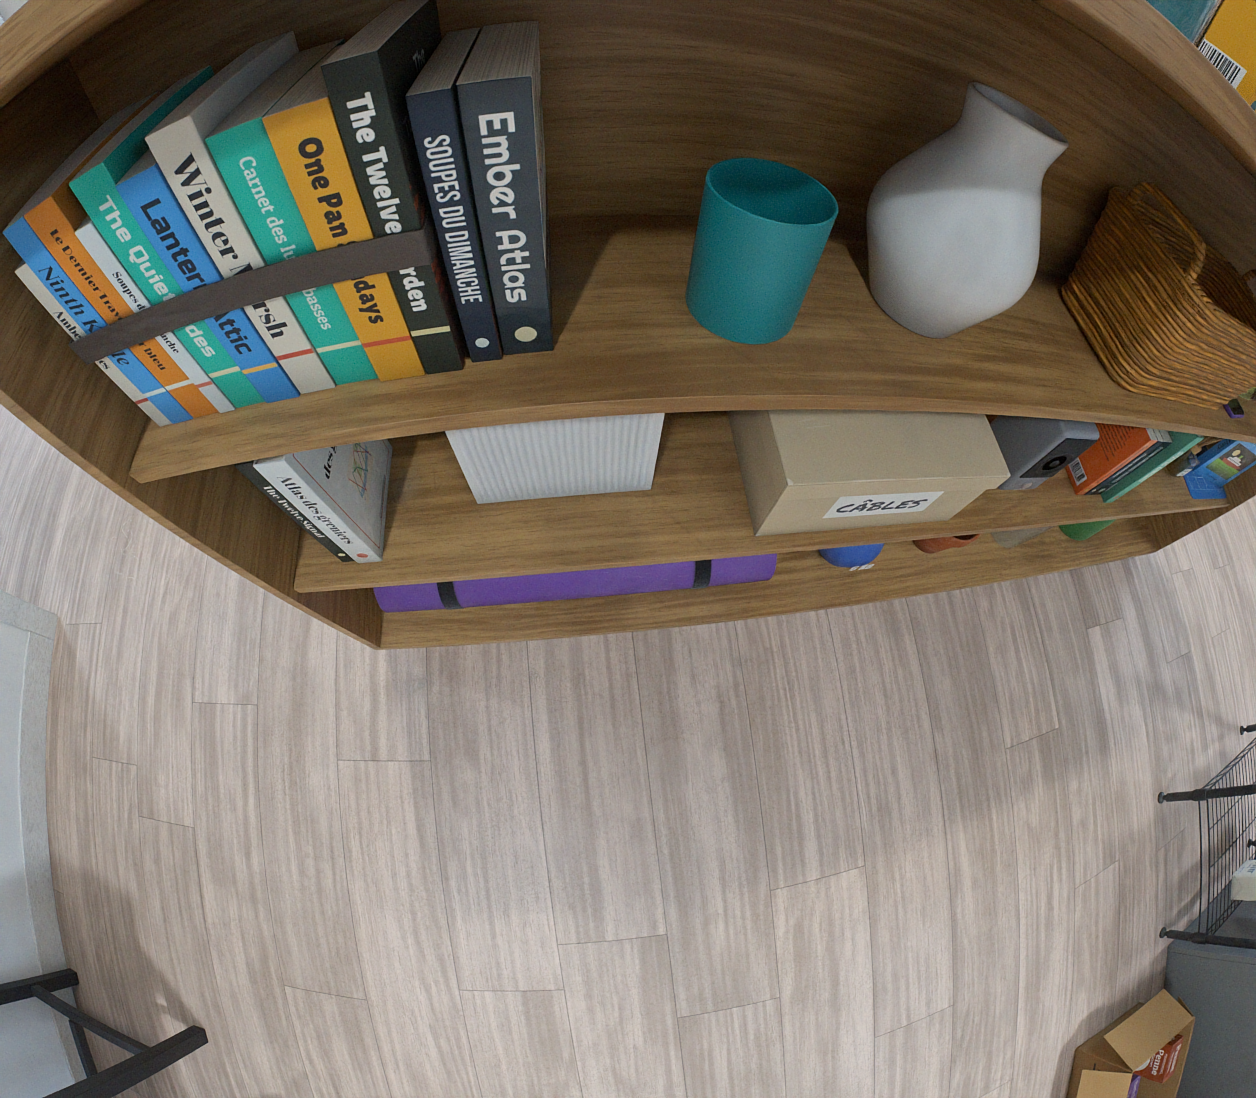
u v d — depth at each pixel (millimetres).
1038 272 422
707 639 912
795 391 320
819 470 475
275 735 795
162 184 137
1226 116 64
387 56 133
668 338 330
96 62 119
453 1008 642
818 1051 627
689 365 322
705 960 704
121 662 802
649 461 546
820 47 240
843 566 860
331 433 294
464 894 727
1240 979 349
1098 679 905
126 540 906
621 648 899
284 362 272
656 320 336
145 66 146
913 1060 603
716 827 794
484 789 798
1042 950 676
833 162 336
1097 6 56
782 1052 629
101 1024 372
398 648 811
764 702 875
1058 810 796
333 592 650
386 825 759
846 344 340
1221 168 214
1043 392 346
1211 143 195
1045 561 924
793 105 289
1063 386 353
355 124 151
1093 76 198
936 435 503
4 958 318
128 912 597
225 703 804
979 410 344
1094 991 612
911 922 724
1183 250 318
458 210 210
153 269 177
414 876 731
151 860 657
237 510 435
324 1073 544
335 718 819
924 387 332
